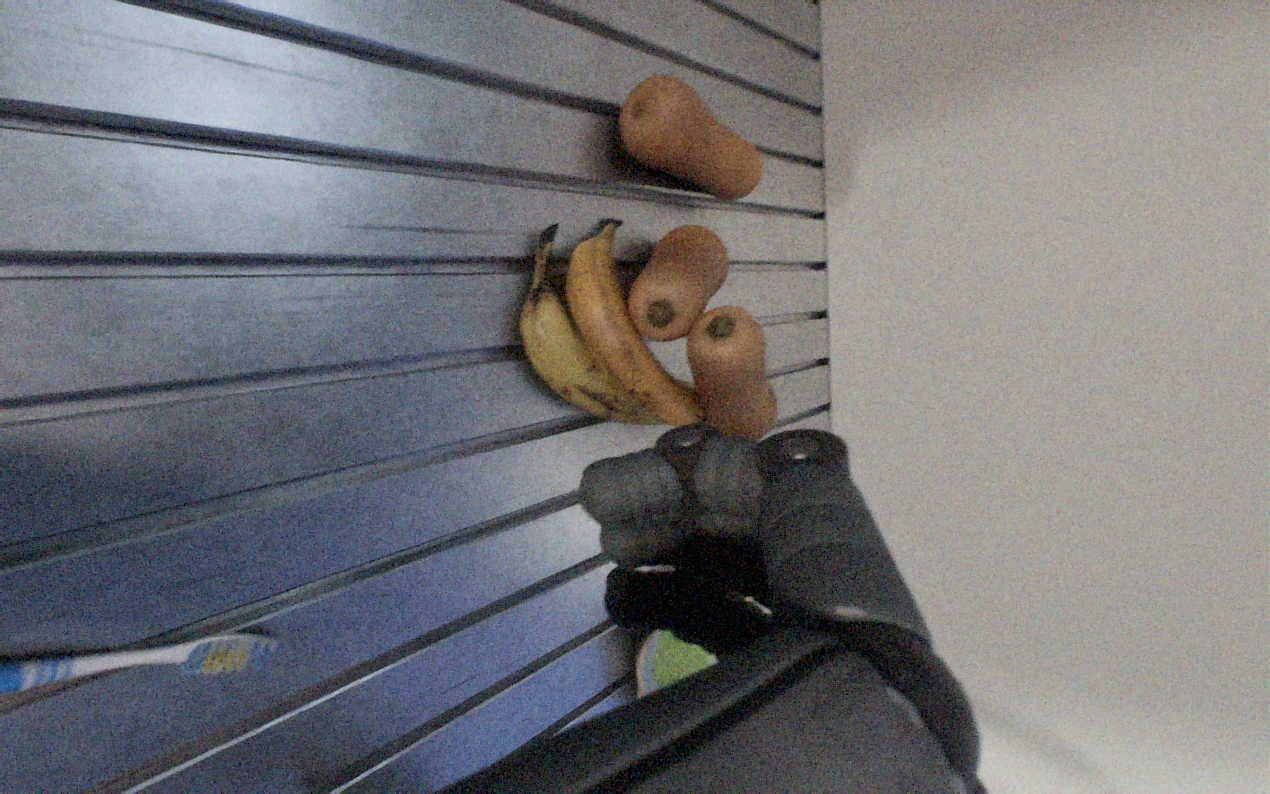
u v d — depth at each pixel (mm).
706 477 80
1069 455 415
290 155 242
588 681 365
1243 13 314
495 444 315
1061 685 445
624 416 334
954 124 439
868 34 481
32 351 185
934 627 524
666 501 85
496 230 300
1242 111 320
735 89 435
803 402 536
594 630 376
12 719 187
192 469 216
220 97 215
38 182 184
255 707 235
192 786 222
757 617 113
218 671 213
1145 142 354
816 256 537
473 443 310
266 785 240
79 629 197
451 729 299
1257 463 339
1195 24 329
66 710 196
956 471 483
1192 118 336
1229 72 322
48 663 187
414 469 277
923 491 510
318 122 238
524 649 329
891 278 501
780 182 486
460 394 291
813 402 550
